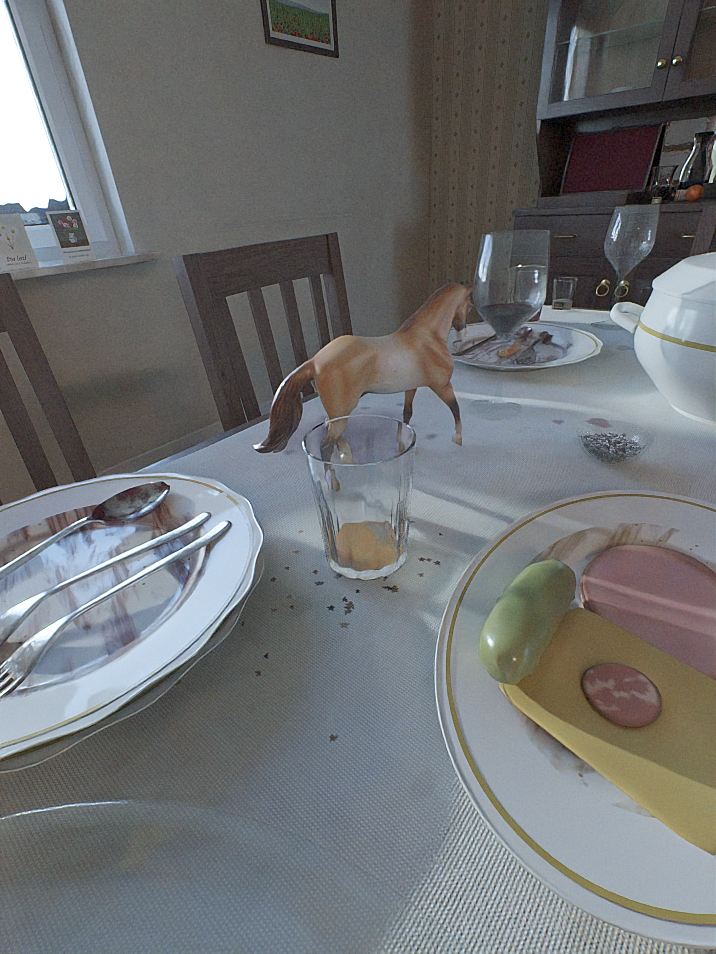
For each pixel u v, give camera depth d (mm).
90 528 363
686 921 149
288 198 2218
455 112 2692
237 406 887
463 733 205
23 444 761
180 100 1737
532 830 173
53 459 1779
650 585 283
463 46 2524
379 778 209
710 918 149
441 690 223
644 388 575
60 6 1426
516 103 2482
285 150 2129
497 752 199
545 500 383
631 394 561
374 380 378
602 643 248
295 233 2309
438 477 425
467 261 3032
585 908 153
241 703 245
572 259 2248
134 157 1679
